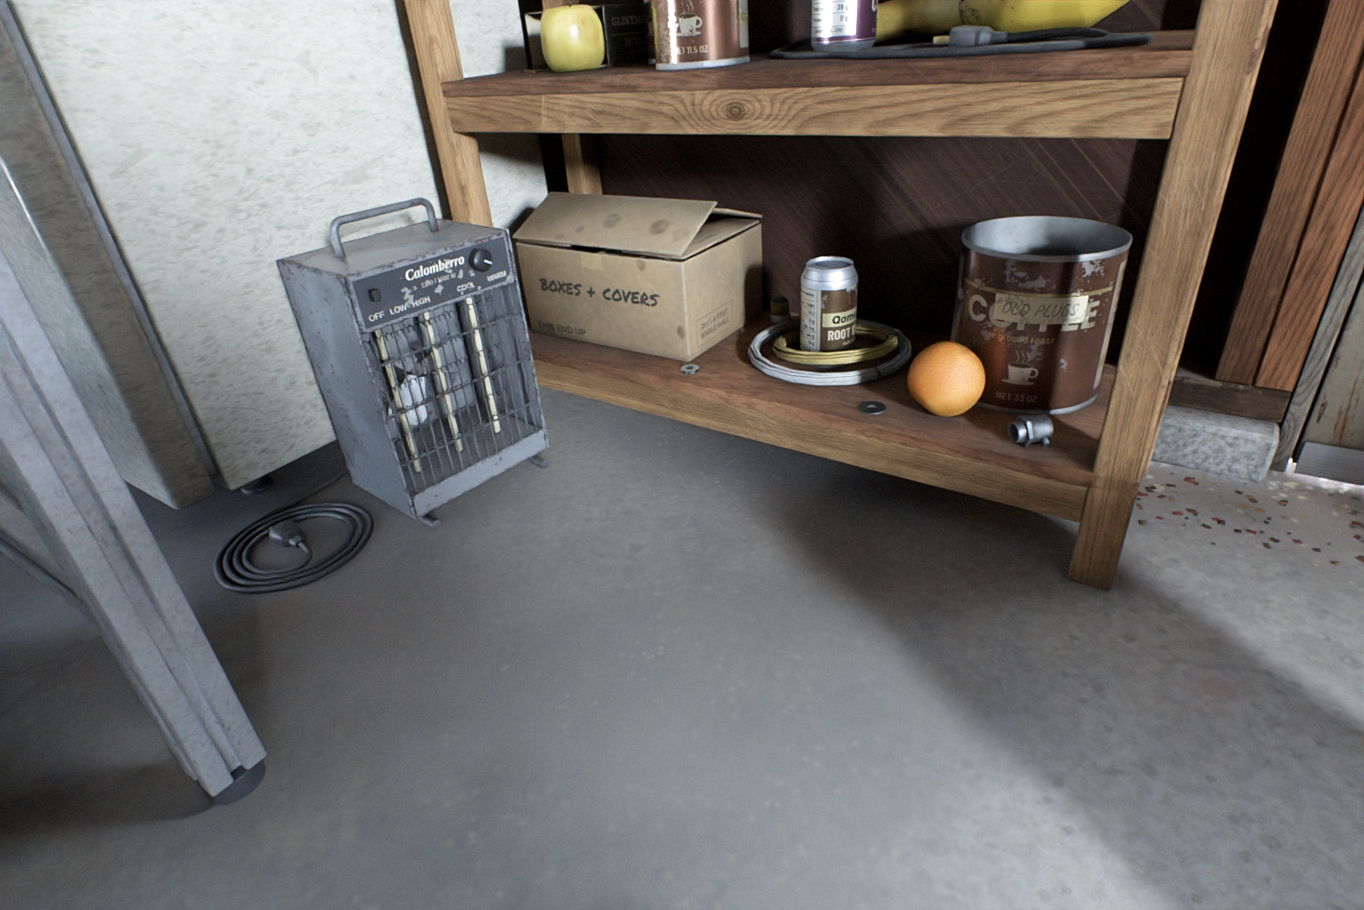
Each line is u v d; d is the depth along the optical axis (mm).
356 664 720
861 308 1035
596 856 535
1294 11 760
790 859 522
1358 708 591
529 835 553
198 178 840
